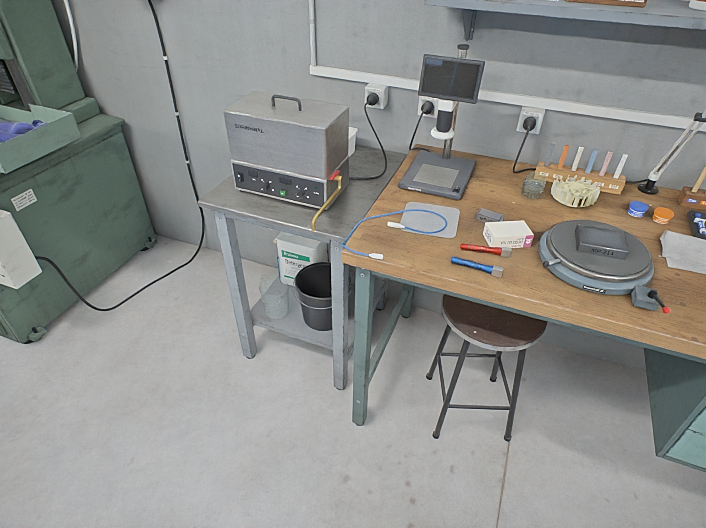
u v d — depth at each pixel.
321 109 1.404
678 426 1.211
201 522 1.511
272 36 1.737
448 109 1.364
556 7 1.182
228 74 1.902
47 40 1.944
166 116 2.155
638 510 1.567
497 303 1.148
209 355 2.035
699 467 1.261
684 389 1.230
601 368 2.020
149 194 2.523
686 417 1.182
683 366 1.269
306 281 1.914
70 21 2.000
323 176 1.391
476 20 1.460
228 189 1.569
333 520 1.522
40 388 1.893
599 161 1.571
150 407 1.832
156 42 1.940
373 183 1.618
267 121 1.350
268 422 1.790
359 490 1.597
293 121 1.331
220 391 1.894
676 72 1.352
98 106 2.277
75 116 2.104
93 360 2.005
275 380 1.940
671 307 1.095
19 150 1.506
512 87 1.535
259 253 2.476
